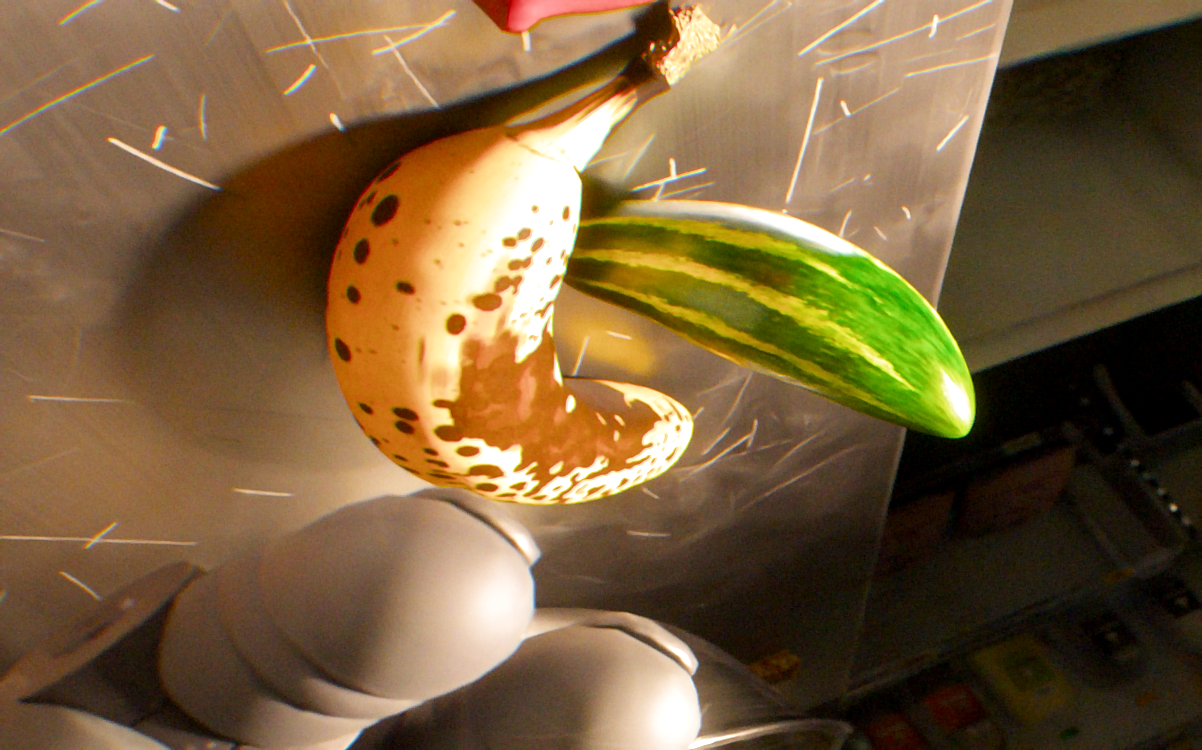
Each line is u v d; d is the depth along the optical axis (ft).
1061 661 10.447
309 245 0.715
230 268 0.702
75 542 0.888
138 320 0.705
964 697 8.798
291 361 0.813
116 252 0.646
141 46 0.532
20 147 0.551
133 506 0.882
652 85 0.685
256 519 0.982
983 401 9.294
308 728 0.298
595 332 0.956
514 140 0.660
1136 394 10.780
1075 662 9.387
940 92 0.856
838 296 0.780
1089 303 2.986
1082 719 10.339
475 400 0.753
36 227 0.602
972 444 10.115
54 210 0.598
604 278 0.784
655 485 1.286
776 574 1.767
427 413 0.752
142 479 0.856
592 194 0.794
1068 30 1.818
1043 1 1.861
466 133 0.666
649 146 0.774
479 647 0.293
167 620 0.286
